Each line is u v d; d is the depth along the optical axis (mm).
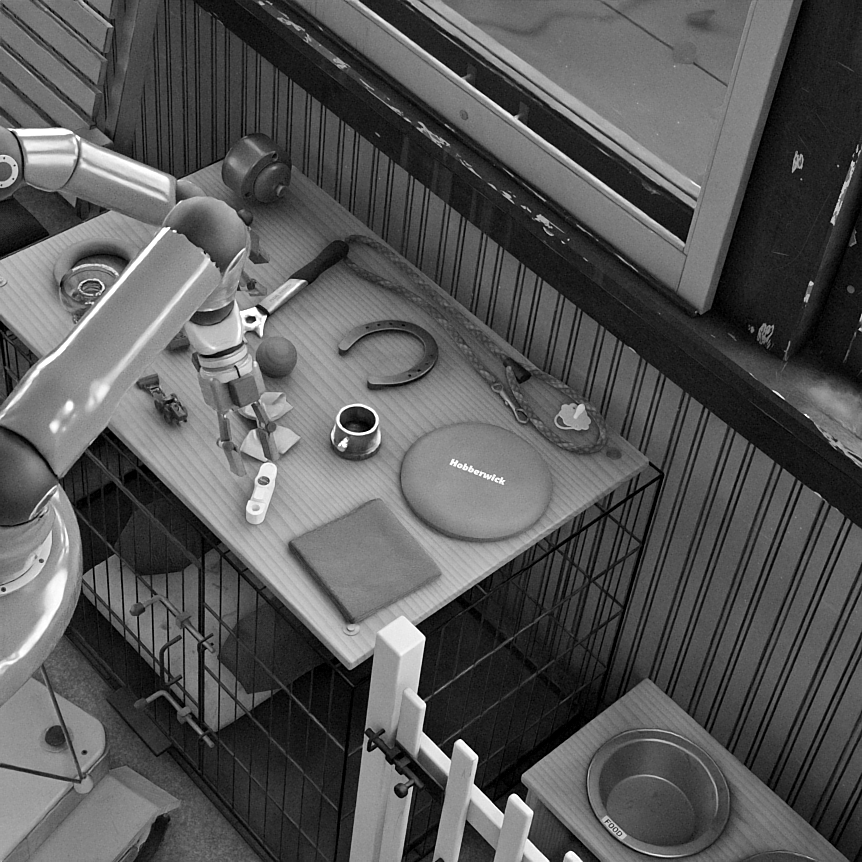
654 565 2685
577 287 2486
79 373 1851
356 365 2547
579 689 2798
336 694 2927
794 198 2121
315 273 2638
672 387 2456
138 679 2911
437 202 2685
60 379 1844
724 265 2265
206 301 2145
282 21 2676
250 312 2591
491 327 2732
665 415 2497
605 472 2451
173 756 2827
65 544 2028
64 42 2868
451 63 2575
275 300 2600
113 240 2641
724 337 2283
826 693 2511
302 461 2410
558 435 2491
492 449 2428
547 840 2702
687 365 2381
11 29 2961
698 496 2525
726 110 2111
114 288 1896
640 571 2721
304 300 2630
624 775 2603
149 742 2806
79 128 2885
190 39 3023
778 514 2409
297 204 2779
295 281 2626
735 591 2562
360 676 2956
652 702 2631
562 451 2470
